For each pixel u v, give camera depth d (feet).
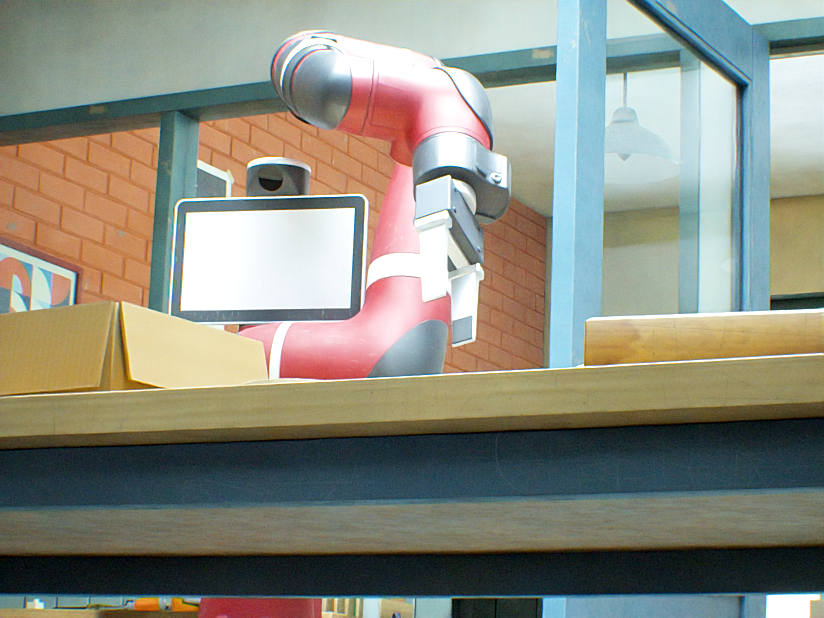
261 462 5.198
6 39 18.771
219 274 9.143
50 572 8.454
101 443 5.384
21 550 8.290
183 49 17.877
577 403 4.664
